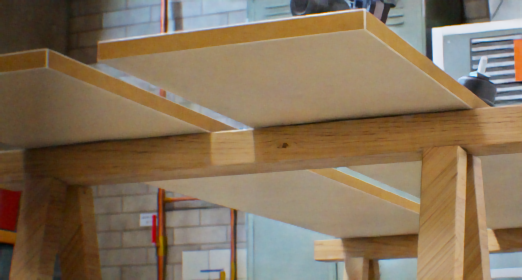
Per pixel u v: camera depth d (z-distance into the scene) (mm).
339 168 4538
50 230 1622
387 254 2753
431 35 4599
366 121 1526
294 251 4539
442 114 1497
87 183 1690
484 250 1542
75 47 5596
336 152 1531
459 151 1469
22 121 1503
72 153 1651
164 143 1609
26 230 1616
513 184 2074
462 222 1456
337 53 1227
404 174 1949
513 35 4378
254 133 1570
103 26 5567
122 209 5368
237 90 1371
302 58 1243
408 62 1268
